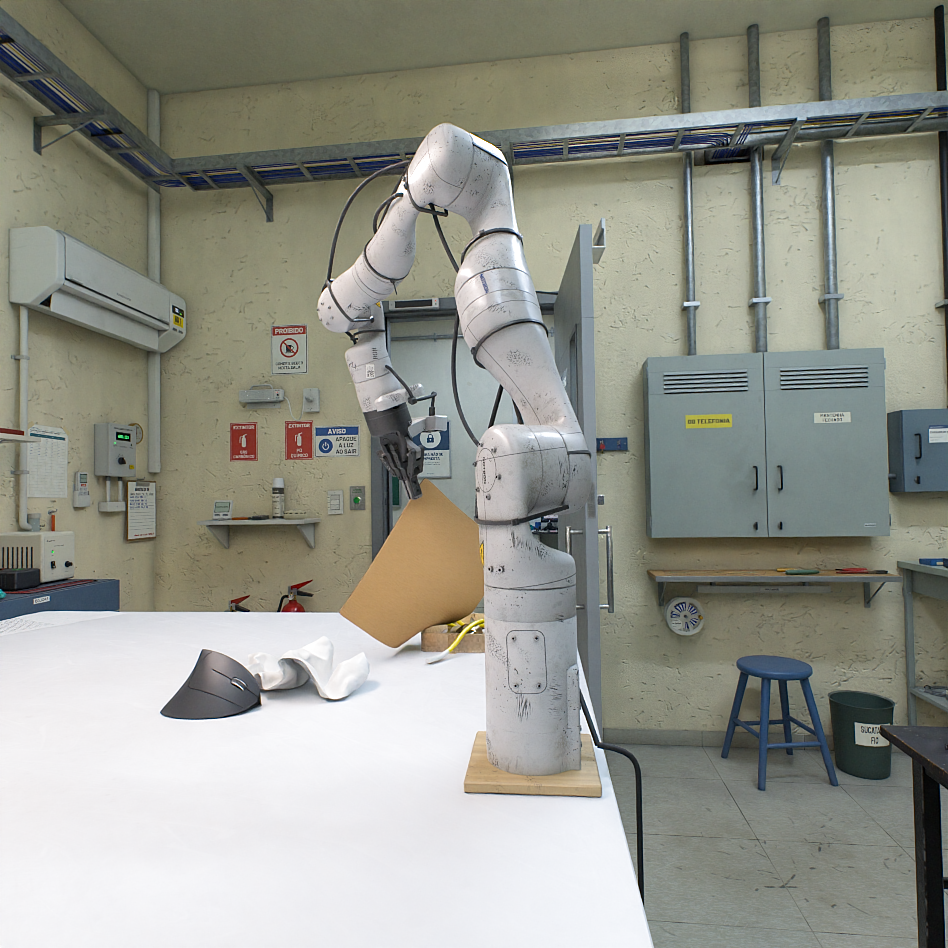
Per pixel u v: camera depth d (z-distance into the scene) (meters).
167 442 3.285
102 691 0.890
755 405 2.770
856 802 2.361
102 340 2.927
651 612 2.955
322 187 3.213
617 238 3.018
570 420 0.629
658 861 2.001
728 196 2.958
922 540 2.815
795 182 2.922
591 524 2.102
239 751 0.670
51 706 0.828
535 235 3.069
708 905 1.784
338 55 3.059
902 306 2.850
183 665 1.024
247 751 0.670
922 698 2.679
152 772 0.622
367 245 0.916
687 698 2.925
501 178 0.773
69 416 2.718
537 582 0.582
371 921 0.398
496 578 0.598
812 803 2.358
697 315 2.962
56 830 0.514
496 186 0.774
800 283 2.908
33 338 2.536
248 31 2.894
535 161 2.976
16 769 0.633
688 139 2.821
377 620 1.031
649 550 2.963
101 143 2.802
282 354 3.215
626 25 2.892
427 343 4.863
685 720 2.924
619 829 0.503
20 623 1.399
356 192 0.894
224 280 3.267
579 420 2.207
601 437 3.004
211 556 3.238
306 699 0.841
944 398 2.818
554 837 0.492
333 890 0.430
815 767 2.665
